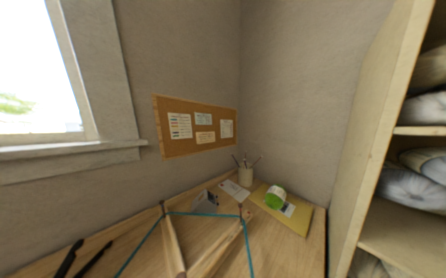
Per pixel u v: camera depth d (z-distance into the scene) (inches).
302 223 16.16
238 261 12.03
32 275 10.58
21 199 10.37
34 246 11.20
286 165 24.71
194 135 22.79
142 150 16.86
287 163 24.46
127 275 11.02
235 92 31.19
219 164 30.30
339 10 15.33
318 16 17.07
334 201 15.41
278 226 16.16
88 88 11.92
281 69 22.50
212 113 25.54
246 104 31.29
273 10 22.01
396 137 12.77
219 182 29.26
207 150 25.70
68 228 12.64
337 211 12.64
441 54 5.53
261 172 30.70
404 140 12.40
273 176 27.83
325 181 19.52
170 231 14.15
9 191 9.92
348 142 13.44
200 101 23.20
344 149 15.06
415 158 7.65
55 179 11.58
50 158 10.85
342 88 16.22
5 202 9.85
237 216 15.93
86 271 11.10
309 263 11.75
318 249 13.07
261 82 26.51
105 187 14.42
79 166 12.23
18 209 10.33
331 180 18.83
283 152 24.81
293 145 22.88
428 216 10.16
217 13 23.37
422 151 7.79
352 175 9.62
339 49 15.88
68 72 12.63
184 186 23.12
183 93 20.32
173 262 10.88
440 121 5.81
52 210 11.70
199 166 25.32
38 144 11.88
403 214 10.44
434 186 6.16
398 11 6.61
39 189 10.98
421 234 8.52
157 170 18.81
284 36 21.17
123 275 11.03
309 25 18.06
